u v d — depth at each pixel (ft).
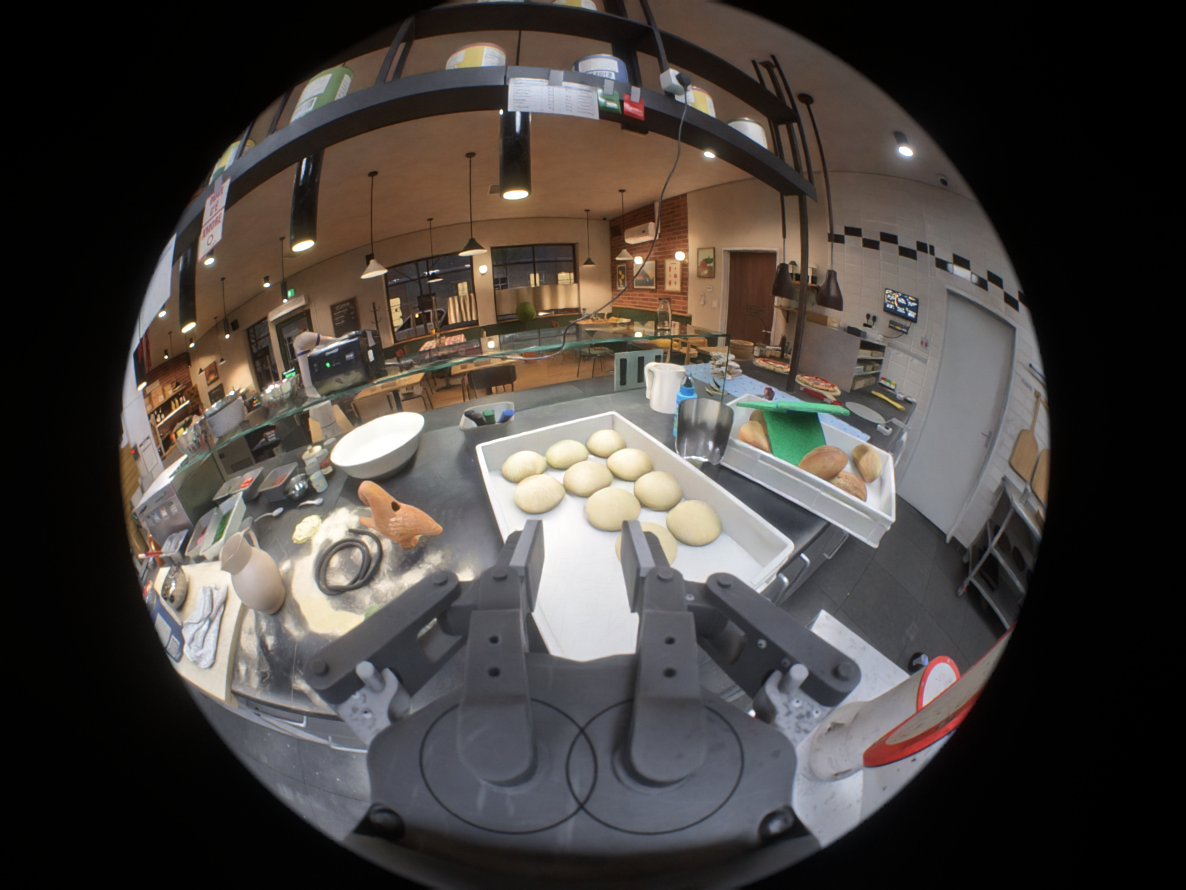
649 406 3.593
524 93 0.892
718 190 8.143
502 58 0.625
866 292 4.854
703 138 1.667
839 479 1.650
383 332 14.354
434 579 0.243
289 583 1.203
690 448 2.438
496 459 2.388
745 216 7.737
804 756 0.486
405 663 0.172
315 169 0.917
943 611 1.851
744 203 7.440
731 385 4.321
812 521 1.705
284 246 5.437
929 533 3.765
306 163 0.768
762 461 2.054
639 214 13.376
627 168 7.655
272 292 8.890
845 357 4.209
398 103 0.657
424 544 1.730
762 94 1.116
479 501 2.132
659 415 3.354
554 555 1.638
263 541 1.458
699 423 2.316
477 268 15.005
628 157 6.662
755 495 2.037
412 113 0.871
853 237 4.363
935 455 3.921
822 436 2.093
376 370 1.974
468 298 15.698
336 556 1.526
